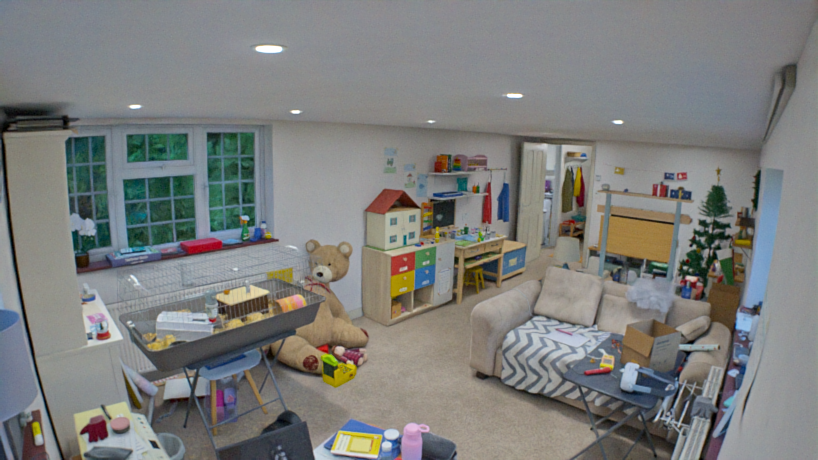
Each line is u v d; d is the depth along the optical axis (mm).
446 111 2572
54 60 799
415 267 4611
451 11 625
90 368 1848
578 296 3469
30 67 832
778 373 401
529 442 2641
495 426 2830
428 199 5330
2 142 1559
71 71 948
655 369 2059
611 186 6379
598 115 2266
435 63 1058
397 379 3457
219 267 3502
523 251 6406
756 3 422
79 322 1793
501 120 3211
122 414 1684
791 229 550
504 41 796
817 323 270
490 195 6210
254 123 3554
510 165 6662
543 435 2707
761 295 2208
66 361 1755
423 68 1135
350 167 4385
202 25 675
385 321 4520
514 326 3551
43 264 1647
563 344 3091
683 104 1454
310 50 918
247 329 2417
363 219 4613
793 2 398
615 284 3443
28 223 1580
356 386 3331
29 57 737
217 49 870
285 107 2423
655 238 3294
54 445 1598
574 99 1638
